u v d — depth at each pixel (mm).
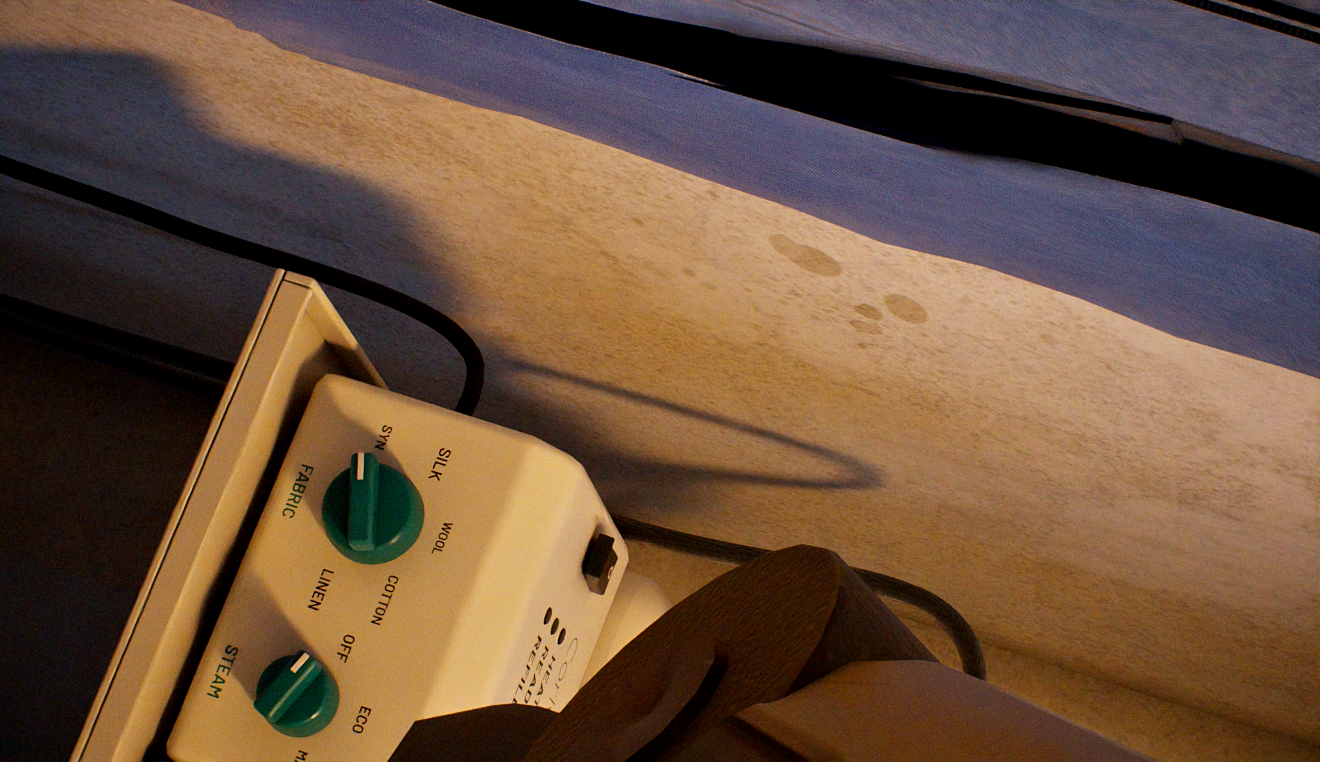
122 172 1485
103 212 1560
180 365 1537
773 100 911
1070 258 936
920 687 108
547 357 1517
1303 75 761
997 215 925
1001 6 815
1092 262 931
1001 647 1723
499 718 178
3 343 1870
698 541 1414
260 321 1201
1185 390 1241
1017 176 885
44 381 1858
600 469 1676
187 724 1209
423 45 989
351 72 1246
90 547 1821
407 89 1241
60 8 1298
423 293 1492
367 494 1202
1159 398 1261
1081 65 818
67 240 1634
